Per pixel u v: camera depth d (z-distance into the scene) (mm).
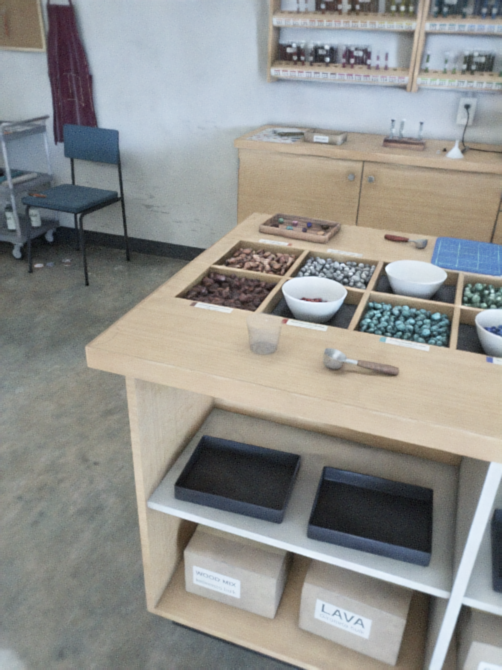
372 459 1436
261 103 3218
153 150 3571
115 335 1092
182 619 1439
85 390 2498
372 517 1265
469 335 1211
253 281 1365
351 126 3110
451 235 2712
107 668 1445
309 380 975
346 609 1327
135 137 3573
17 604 1593
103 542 1787
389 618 1282
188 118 3401
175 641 1512
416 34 2685
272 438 1497
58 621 1552
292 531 1228
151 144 3557
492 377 999
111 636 1519
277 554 1434
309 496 1319
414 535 1224
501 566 1160
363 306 1235
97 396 2461
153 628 1542
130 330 1111
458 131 2944
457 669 1335
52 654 1472
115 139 3438
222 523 1242
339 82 3016
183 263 3796
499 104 2829
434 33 2773
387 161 2645
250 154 2867
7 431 2242
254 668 1455
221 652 1489
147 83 3390
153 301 1225
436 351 1072
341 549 1190
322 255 1517
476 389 965
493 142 2912
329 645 1387
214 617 1443
